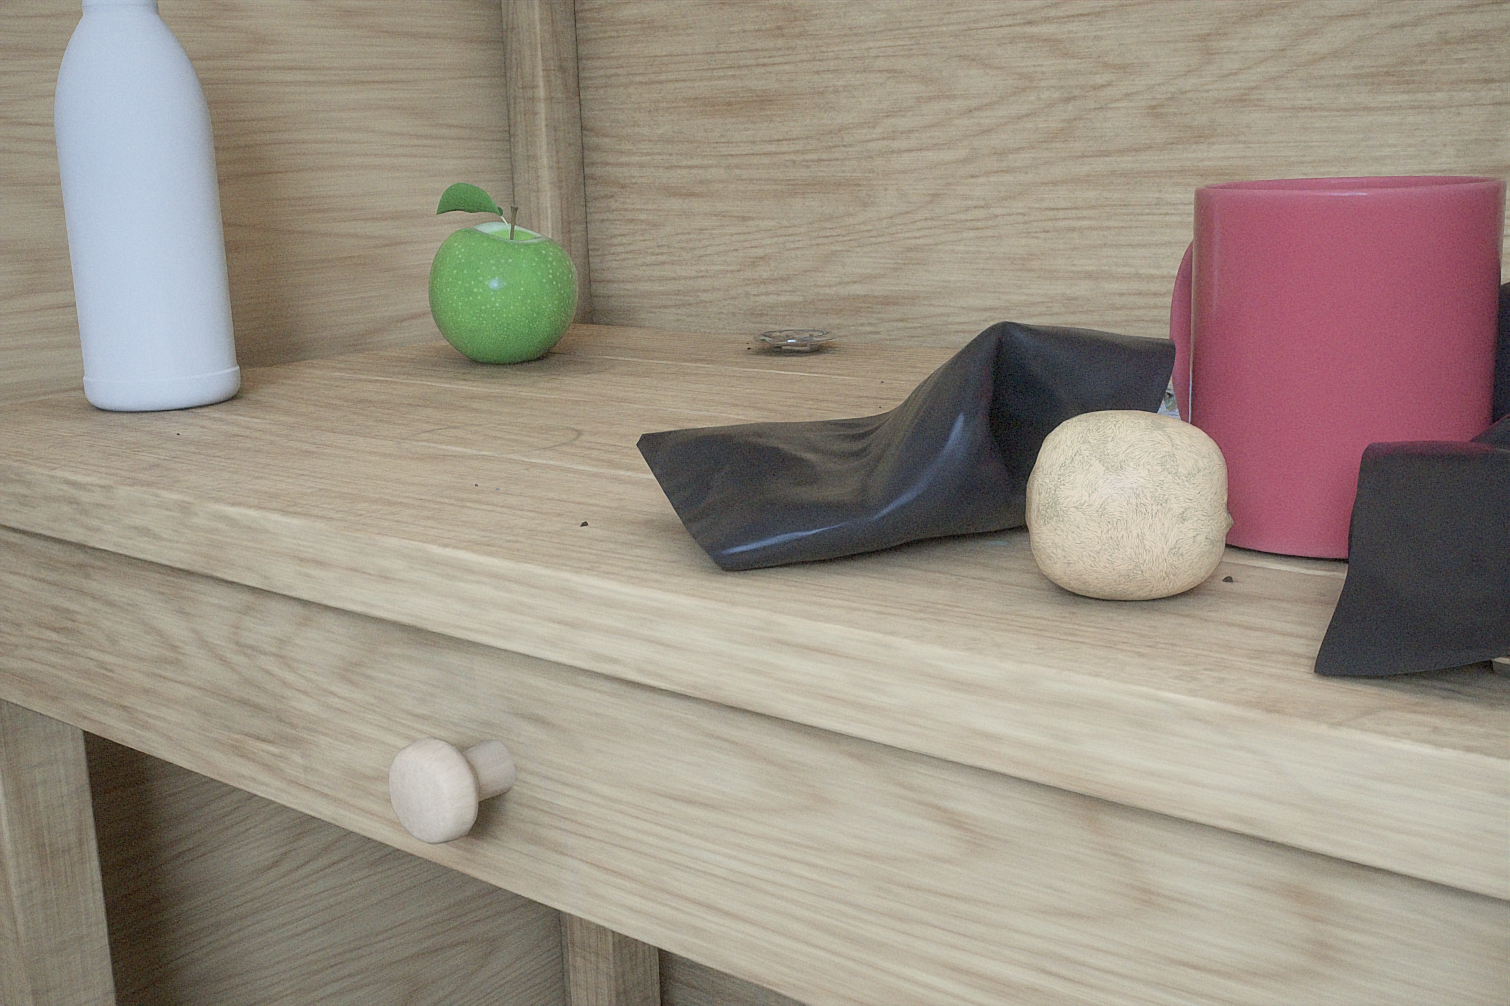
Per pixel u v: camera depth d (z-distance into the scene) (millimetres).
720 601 443
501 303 879
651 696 489
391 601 532
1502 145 754
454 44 1067
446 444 682
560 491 586
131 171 762
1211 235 466
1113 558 413
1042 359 476
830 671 421
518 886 546
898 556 483
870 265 985
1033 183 907
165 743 674
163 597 654
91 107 756
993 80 911
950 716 400
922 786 431
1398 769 332
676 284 1085
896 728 411
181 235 777
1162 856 390
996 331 474
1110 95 869
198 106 781
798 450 508
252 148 967
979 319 944
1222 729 355
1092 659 386
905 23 939
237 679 631
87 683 706
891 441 491
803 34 985
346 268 1025
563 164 1103
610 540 513
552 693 517
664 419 723
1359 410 447
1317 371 448
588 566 483
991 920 425
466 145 1084
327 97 1001
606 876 517
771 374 843
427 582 518
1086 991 410
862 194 979
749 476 492
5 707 781
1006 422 501
